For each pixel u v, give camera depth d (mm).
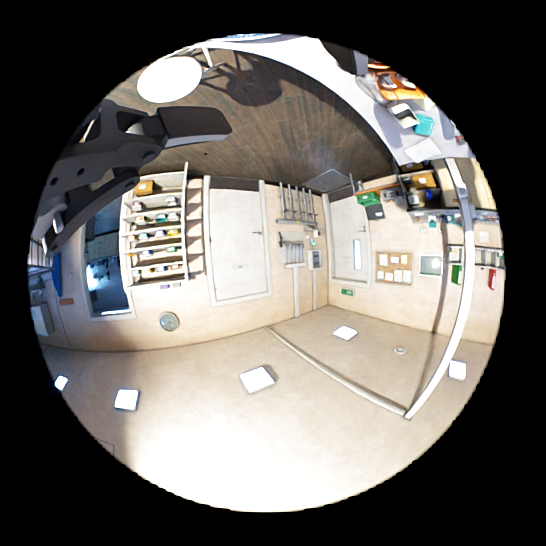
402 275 1794
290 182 2551
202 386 1209
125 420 391
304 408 918
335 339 1974
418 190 975
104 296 3268
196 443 504
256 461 415
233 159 1654
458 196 203
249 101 675
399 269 1839
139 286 1355
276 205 2601
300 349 1879
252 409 956
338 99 545
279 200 2622
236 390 1200
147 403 747
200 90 429
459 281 732
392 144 346
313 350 1810
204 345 2062
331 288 3334
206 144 1214
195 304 2081
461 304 271
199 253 2063
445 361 290
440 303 1132
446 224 923
